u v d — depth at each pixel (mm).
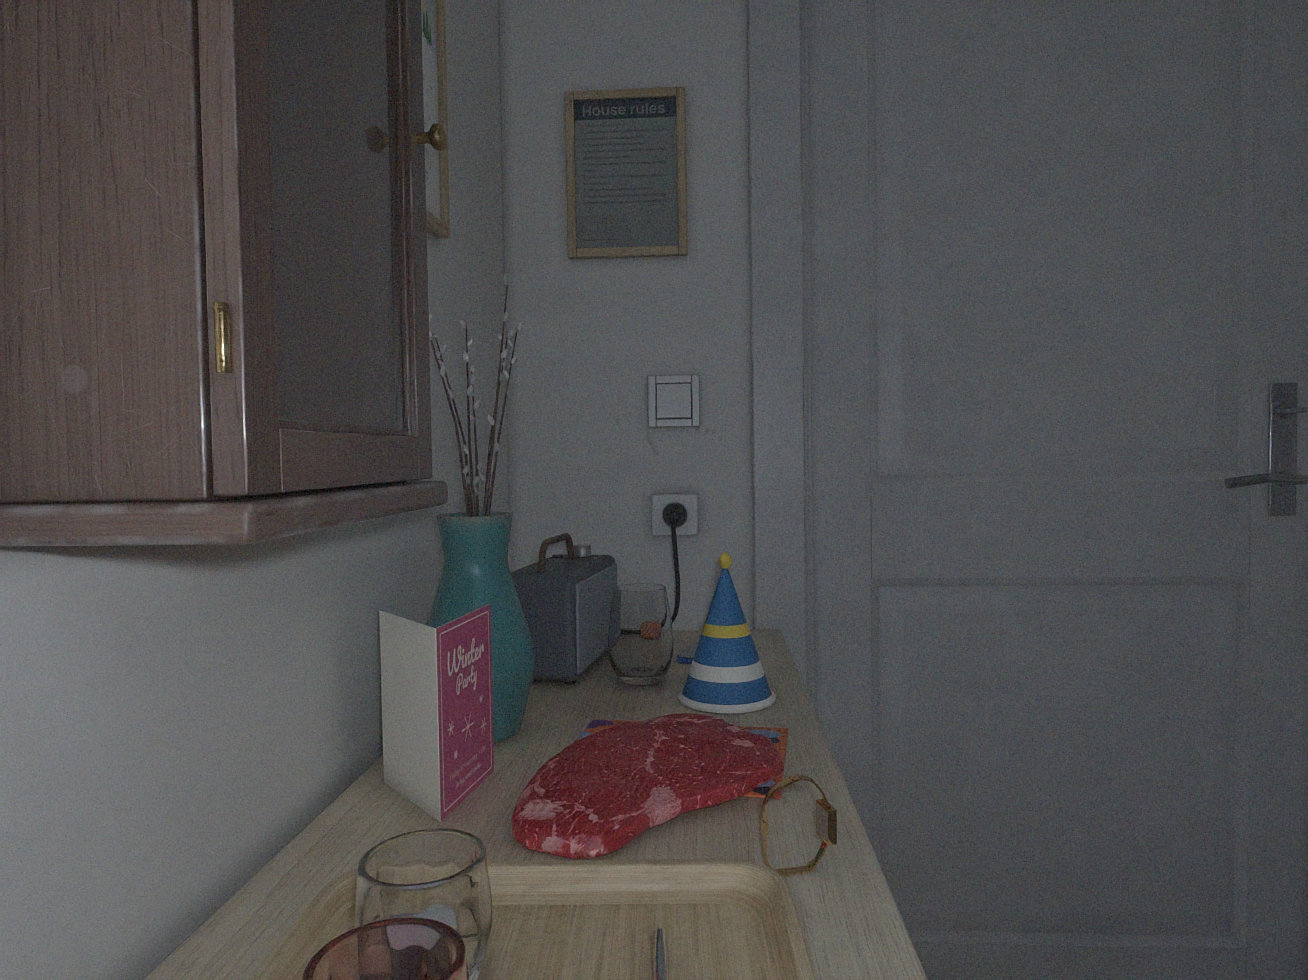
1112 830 1413
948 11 1383
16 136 365
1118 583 1402
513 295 1364
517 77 1351
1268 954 1401
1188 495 1383
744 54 1328
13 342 368
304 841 613
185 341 363
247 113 368
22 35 363
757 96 1318
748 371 1345
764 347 1330
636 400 1358
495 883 524
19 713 393
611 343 1357
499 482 1309
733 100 1332
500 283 1332
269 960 431
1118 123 1373
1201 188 1368
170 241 362
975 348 1399
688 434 1354
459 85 1121
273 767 621
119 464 367
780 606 1343
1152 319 1380
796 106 1314
